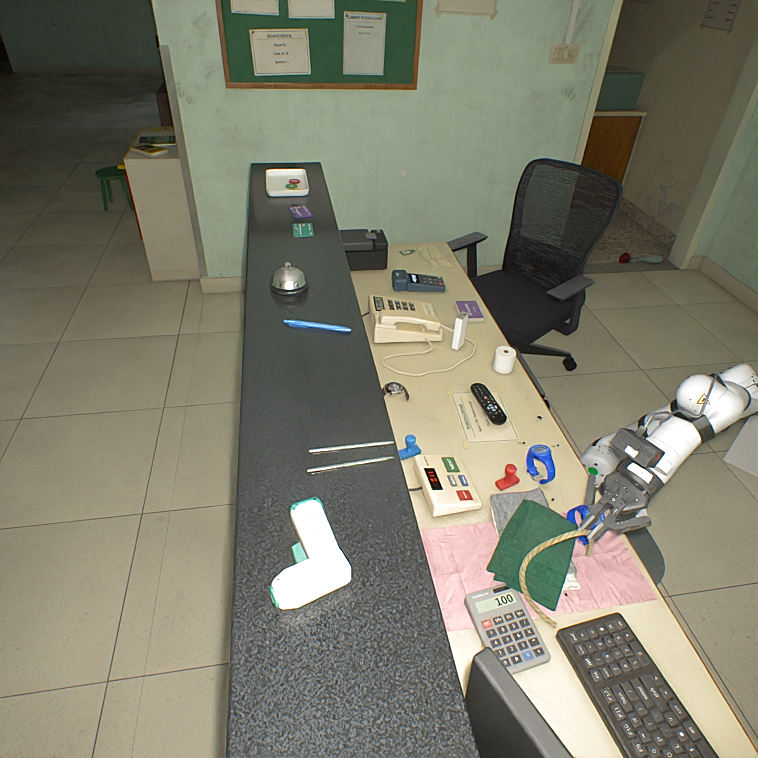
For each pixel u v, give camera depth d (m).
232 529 2.017
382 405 0.954
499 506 1.156
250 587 0.678
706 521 2.130
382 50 2.689
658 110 4.149
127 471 2.214
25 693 1.561
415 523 0.763
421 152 3.039
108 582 1.835
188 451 2.313
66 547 1.932
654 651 0.958
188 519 2.044
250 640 0.627
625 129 4.320
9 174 4.790
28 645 1.664
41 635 1.689
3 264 3.520
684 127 3.899
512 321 2.373
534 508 1.128
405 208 3.223
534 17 2.726
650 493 0.950
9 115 6.268
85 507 2.069
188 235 3.276
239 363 2.802
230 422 2.460
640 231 4.343
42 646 1.663
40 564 1.877
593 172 2.354
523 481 1.252
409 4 2.592
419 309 1.761
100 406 2.509
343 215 3.186
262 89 2.718
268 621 0.645
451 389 1.502
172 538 1.978
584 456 1.519
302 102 2.784
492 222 3.373
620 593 1.041
